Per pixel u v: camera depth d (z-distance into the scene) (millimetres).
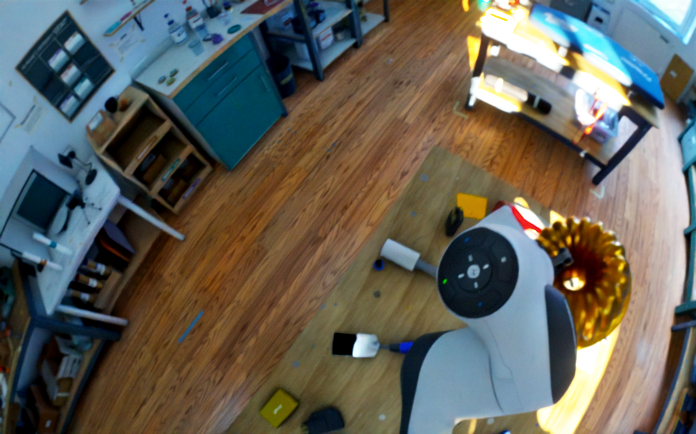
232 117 1807
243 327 1692
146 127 1672
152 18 1351
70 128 1289
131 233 1851
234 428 710
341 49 2352
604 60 965
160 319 1795
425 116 2060
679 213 1353
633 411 982
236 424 715
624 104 1017
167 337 1737
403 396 247
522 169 1778
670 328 1092
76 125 1320
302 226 1880
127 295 1914
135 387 1623
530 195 1701
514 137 1881
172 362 1665
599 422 1052
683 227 1302
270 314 1699
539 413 588
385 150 1996
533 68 2131
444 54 2317
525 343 175
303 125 2205
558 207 1633
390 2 2832
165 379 1624
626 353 1168
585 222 385
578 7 1770
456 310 201
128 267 1745
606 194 1587
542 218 794
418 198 890
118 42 1259
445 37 2423
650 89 857
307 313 1668
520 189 1728
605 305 312
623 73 918
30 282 1364
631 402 1017
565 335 172
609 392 1111
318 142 2114
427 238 839
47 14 706
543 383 165
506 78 1812
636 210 1484
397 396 691
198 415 1507
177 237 1923
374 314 785
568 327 174
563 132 1571
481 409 201
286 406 699
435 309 761
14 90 782
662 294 1209
